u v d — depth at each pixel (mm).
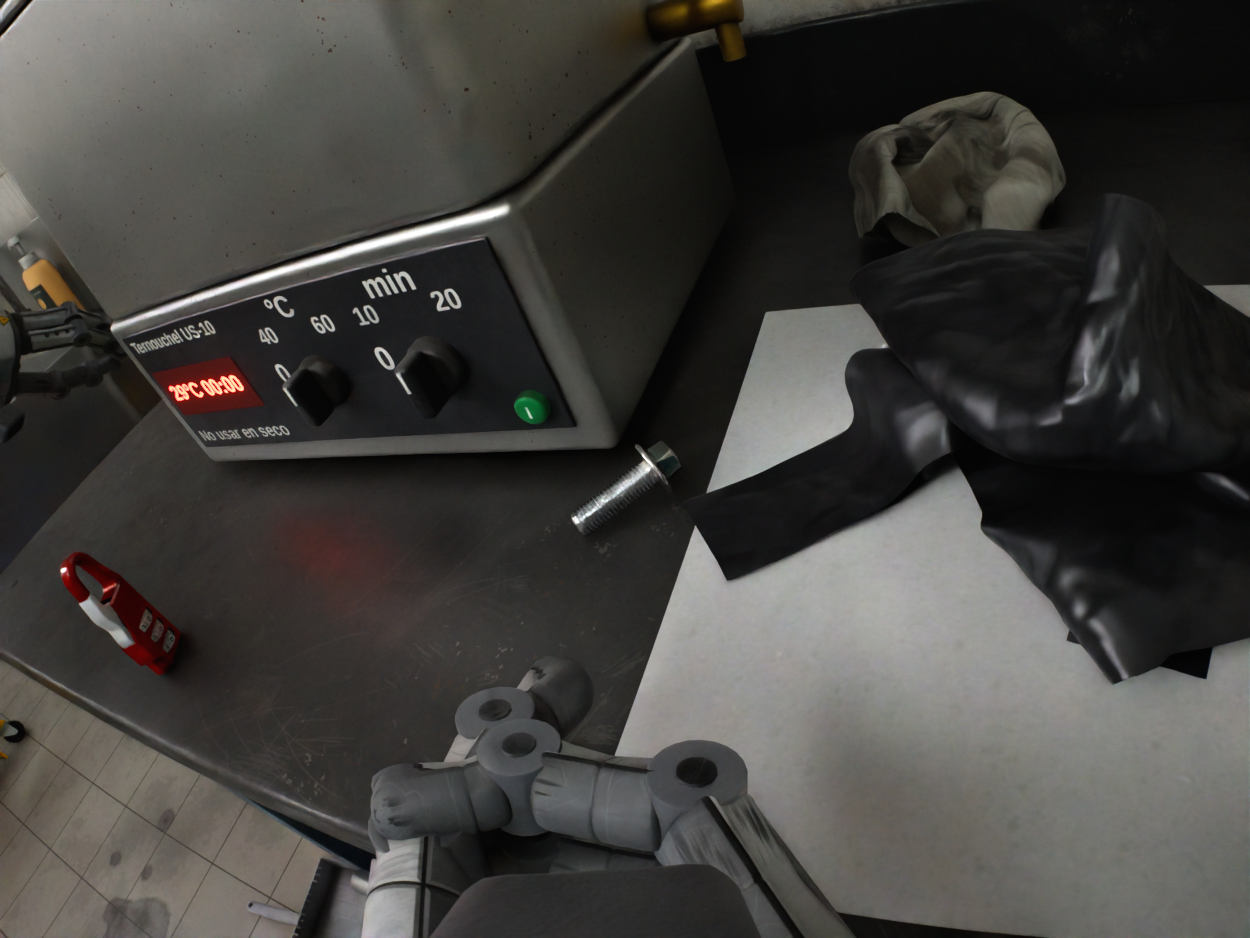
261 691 299
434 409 303
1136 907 136
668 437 337
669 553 282
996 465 250
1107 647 175
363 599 323
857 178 376
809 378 333
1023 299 243
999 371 226
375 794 119
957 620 216
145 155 277
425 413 302
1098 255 184
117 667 350
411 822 115
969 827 168
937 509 251
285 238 289
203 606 364
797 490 278
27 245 1020
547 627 274
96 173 294
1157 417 180
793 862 104
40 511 907
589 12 295
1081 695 182
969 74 492
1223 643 163
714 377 361
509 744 127
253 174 268
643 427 349
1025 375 221
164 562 417
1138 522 194
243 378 372
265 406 386
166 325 362
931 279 267
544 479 345
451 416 337
